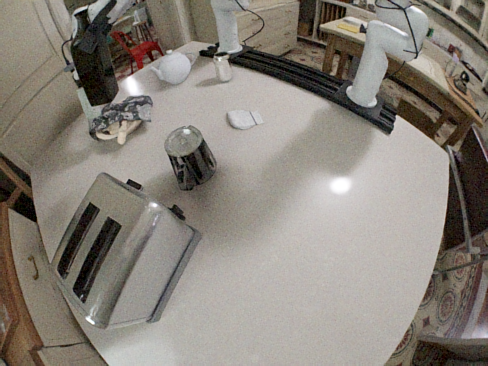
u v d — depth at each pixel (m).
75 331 0.361
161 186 0.517
